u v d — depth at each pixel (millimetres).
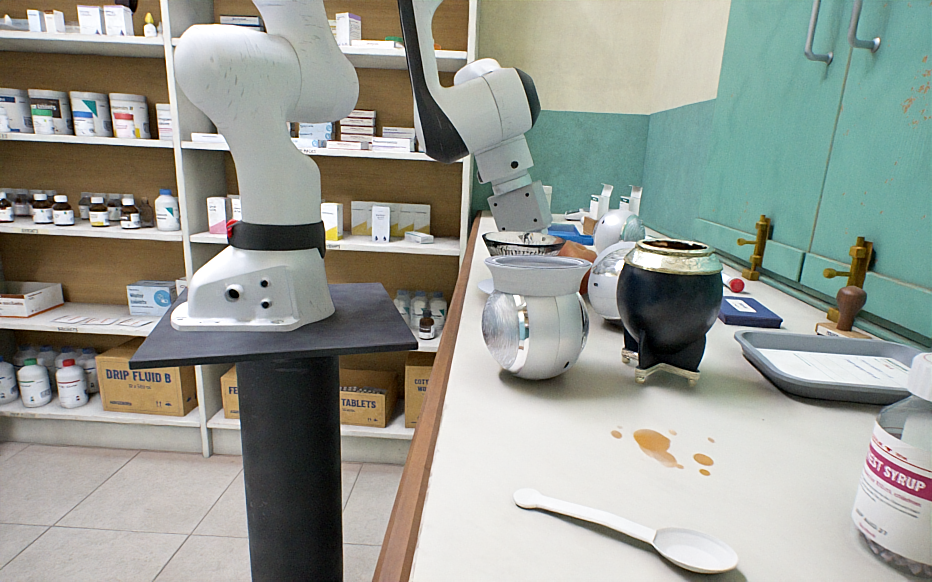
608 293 614
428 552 272
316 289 782
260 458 803
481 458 359
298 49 706
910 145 637
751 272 953
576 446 379
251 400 783
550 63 1805
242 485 1771
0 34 1571
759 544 290
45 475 1772
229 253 745
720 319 703
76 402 1934
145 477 1788
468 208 1663
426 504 310
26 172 1942
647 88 1816
